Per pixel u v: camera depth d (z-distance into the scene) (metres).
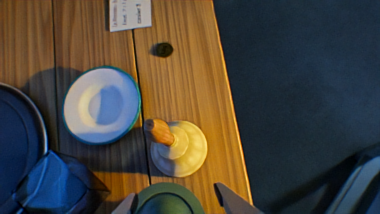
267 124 1.384
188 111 0.513
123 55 0.556
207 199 0.475
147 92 0.532
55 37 0.587
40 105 0.557
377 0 1.447
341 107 1.355
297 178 1.311
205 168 0.487
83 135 0.515
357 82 1.370
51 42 0.586
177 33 0.551
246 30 1.508
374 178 1.131
